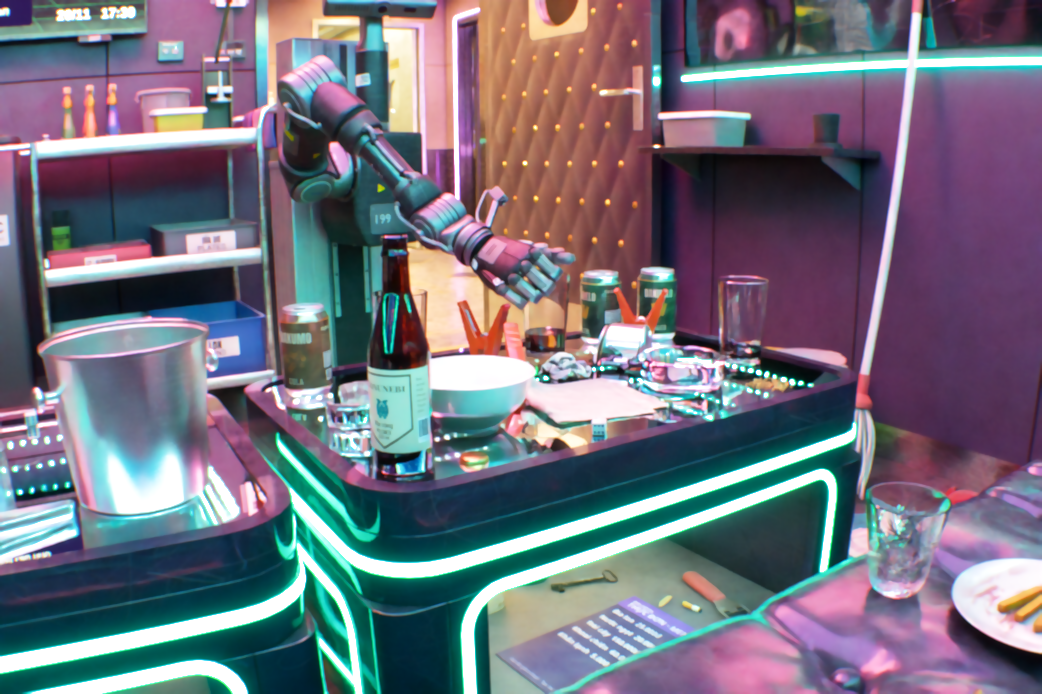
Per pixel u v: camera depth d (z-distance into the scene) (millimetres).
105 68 2656
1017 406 1874
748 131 2536
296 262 1637
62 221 2539
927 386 2108
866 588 734
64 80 2584
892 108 2070
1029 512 896
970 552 794
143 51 2717
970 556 789
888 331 2199
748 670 622
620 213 2925
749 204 2583
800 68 2293
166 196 2880
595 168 2998
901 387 2183
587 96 2965
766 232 2540
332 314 1711
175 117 2423
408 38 7530
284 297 1695
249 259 2601
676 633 1146
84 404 654
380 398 778
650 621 1181
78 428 664
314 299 1680
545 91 3147
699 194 2770
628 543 899
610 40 2824
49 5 2432
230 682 675
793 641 676
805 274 2430
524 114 3272
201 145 2443
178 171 2886
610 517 877
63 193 2670
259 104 2986
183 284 2980
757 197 2550
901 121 1942
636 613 1205
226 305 2995
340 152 1497
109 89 2519
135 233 2844
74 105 2625
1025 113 1736
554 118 3135
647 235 2845
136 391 663
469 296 5130
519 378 971
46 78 2547
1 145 2133
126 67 2697
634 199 2865
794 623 700
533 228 3337
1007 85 1763
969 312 1967
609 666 645
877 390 2256
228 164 2918
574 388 1080
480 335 1206
